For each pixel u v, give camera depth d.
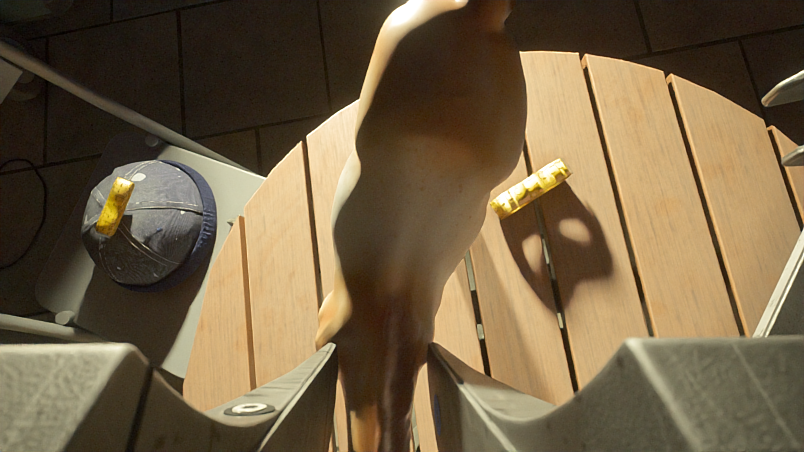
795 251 0.427
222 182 0.805
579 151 0.474
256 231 0.499
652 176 0.461
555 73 0.494
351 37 1.346
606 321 0.440
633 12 1.259
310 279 0.481
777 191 0.444
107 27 1.454
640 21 1.255
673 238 0.447
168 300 0.775
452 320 0.456
